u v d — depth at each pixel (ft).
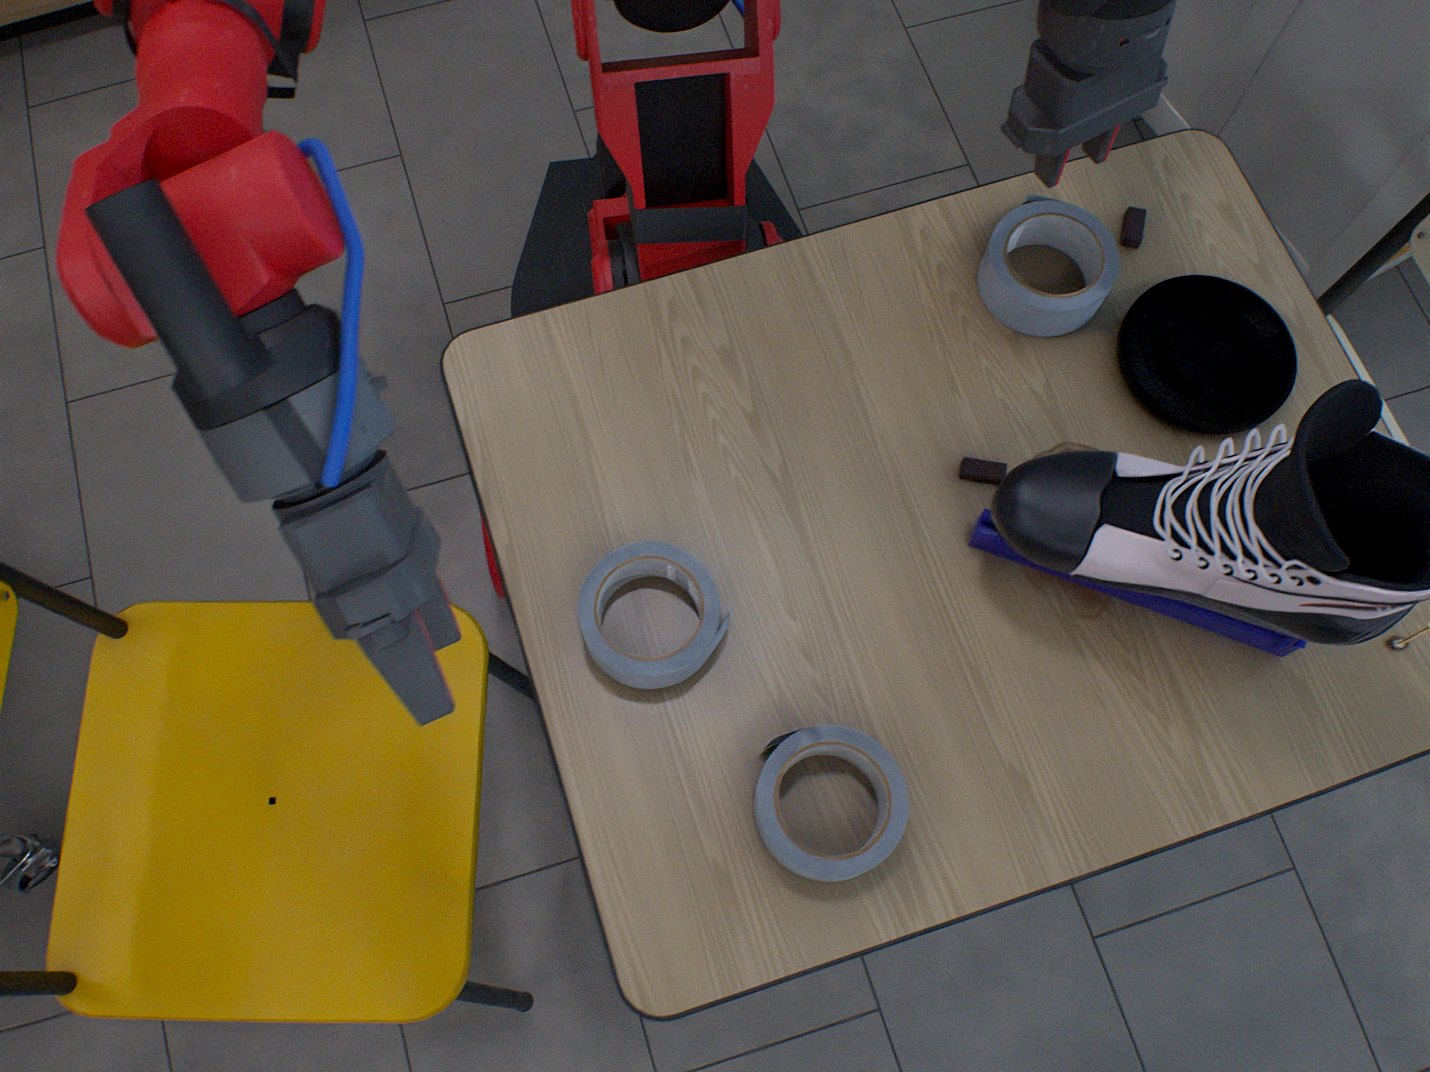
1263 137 5.309
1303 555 2.387
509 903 5.286
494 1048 5.088
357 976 3.769
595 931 5.242
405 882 3.876
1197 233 3.555
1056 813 2.990
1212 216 3.575
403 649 1.997
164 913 3.849
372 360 6.203
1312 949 5.180
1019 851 2.960
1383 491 2.546
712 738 3.061
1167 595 2.800
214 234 1.808
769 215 5.825
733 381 3.406
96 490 5.971
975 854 2.959
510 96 6.757
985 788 3.012
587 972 5.186
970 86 6.751
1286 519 2.382
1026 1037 5.079
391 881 3.876
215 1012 3.731
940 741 3.053
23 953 5.229
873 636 3.148
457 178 6.576
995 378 3.400
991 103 6.710
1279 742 3.044
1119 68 2.663
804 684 3.106
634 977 2.870
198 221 1.804
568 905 5.280
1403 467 2.477
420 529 2.136
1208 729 3.057
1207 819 2.981
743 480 3.302
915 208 3.594
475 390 3.404
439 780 3.990
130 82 6.822
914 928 2.901
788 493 3.288
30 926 5.268
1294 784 3.007
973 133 6.643
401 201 6.528
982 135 6.638
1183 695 3.087
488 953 5.217
